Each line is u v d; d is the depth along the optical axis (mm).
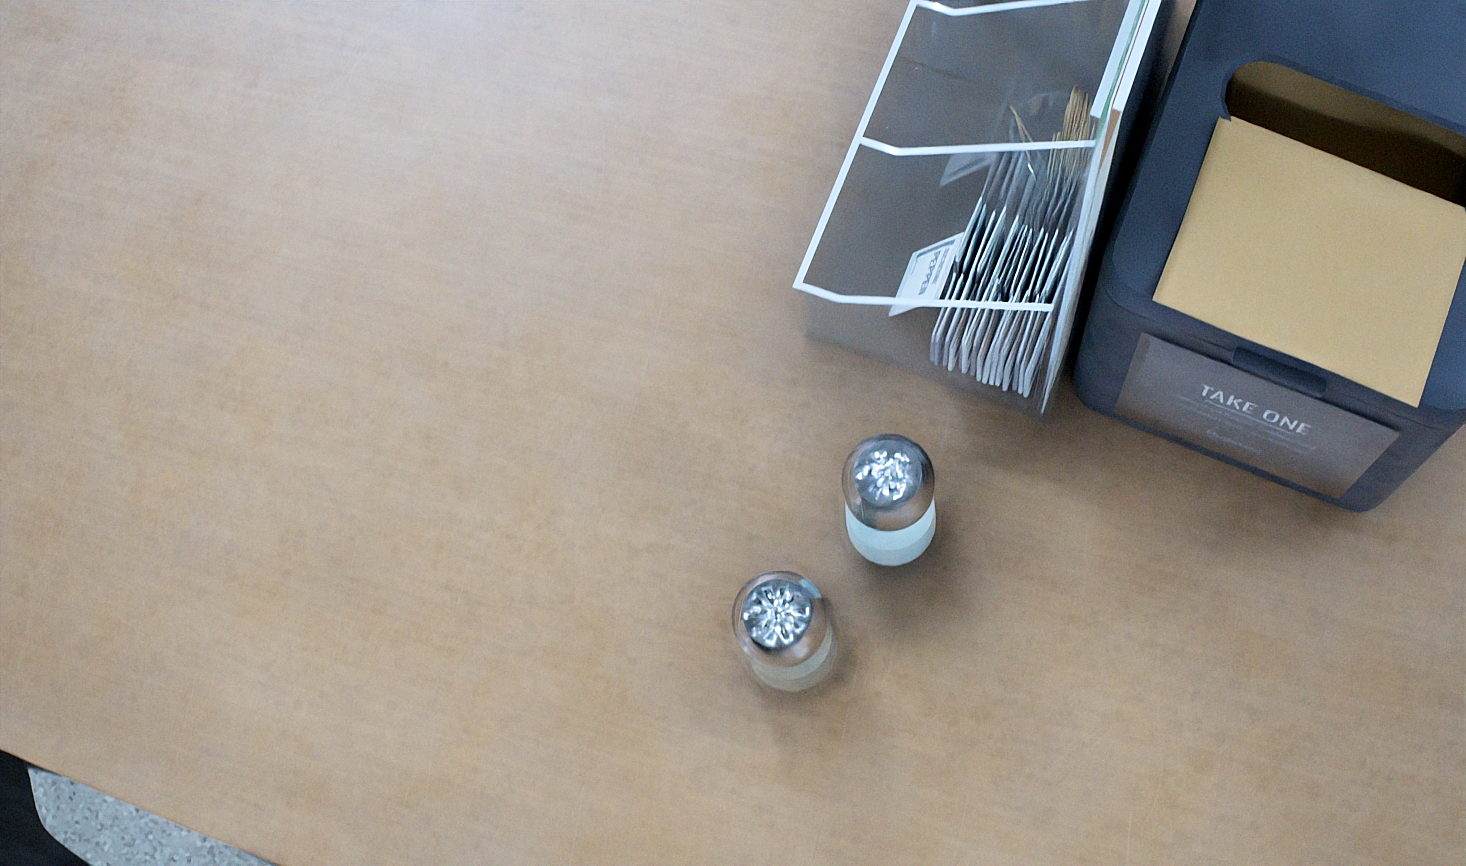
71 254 821
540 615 747
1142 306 608
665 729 728
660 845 715
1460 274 591
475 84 821
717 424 762
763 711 726
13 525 785
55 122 844
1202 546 725
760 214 787
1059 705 713
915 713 719
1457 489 719
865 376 761
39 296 817
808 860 707
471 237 799
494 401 776
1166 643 715
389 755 737
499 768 731
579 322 782
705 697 730
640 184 797
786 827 712
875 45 805
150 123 837
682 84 809
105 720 754
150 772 746
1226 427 684
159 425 791
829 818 711
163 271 813
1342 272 596
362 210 809
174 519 777
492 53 825
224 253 811
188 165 827
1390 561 714
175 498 780
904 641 728
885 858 704
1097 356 679
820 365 765
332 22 840
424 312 791
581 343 779
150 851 1480
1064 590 726
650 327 778
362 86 828
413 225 804
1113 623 720
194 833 1481
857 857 705
